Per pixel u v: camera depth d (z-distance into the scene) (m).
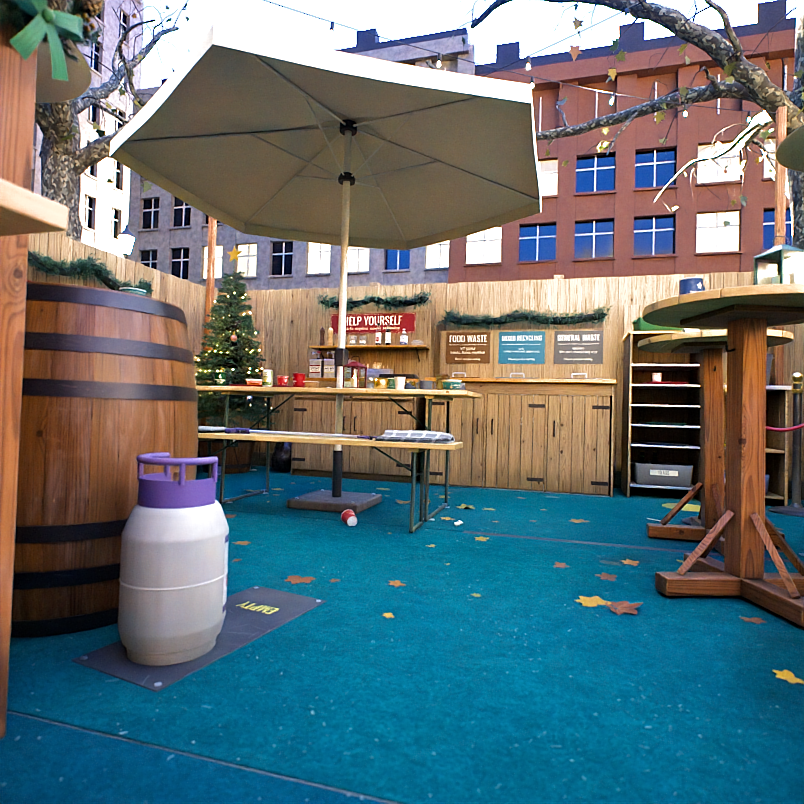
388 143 3.675
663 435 4.610
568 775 0.940
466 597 1.834
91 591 1.466
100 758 0.950
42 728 1.032
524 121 2.902
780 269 1.742
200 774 0.916
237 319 5.158
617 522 3.222
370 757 0.974
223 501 3.469
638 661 1.389
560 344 4.863
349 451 4.870
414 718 1.101
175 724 1.057
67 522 1.412
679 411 4.582
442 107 2.986
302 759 0.963
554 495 4.241
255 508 3.336
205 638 1.334
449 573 2.102
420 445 2.768
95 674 1.242
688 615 1.725
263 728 1.052
